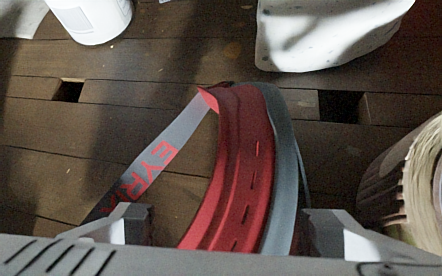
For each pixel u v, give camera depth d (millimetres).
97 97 227
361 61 184
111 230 100
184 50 228
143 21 257
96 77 238
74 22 228
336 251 89
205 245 95
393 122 161
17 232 188
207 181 172
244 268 59
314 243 92
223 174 108
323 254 90
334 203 149
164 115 203
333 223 92
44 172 206
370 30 159
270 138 110
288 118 115
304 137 170
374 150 156
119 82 229
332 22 147
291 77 192
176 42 234
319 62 179
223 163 111
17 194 202
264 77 197
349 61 186
